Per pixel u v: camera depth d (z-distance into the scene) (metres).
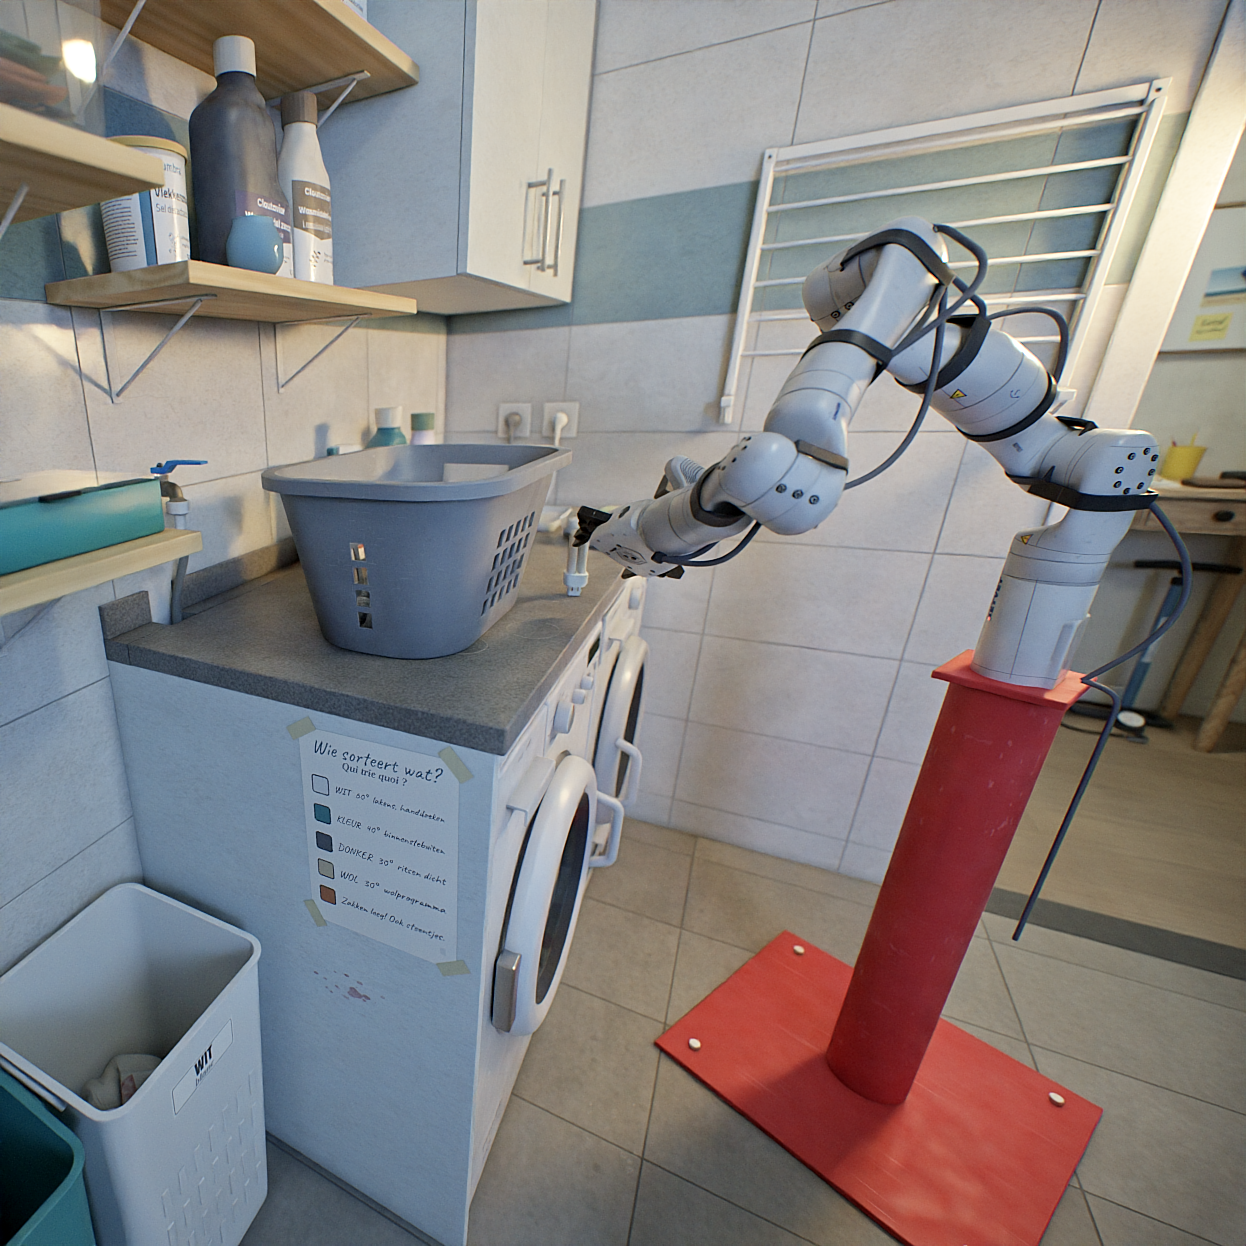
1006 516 1.379
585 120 1.515
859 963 1.192
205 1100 0.882
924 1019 1.127
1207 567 2.207
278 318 1.136
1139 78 1.121
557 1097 1.252
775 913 1.649
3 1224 0.934
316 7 0.822
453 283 1.208
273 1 0.805
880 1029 1.164
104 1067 1.094
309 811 0.883
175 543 0.708
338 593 0.867
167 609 1.097
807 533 1.564
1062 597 0.876
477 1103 0.984
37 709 0.918
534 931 0.920
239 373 1.151
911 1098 1.212
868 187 1.328
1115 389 1.238
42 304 0.826
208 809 0.996
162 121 0.932
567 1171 1.136
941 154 1.264
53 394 0.859
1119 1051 1.291
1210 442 2.220
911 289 0.680
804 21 1.300
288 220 0.957
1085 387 1.265
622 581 1.228
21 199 0.590
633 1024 1.385
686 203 1.483
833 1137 1.157
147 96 0.904
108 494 0.668
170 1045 1.159
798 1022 1.361
